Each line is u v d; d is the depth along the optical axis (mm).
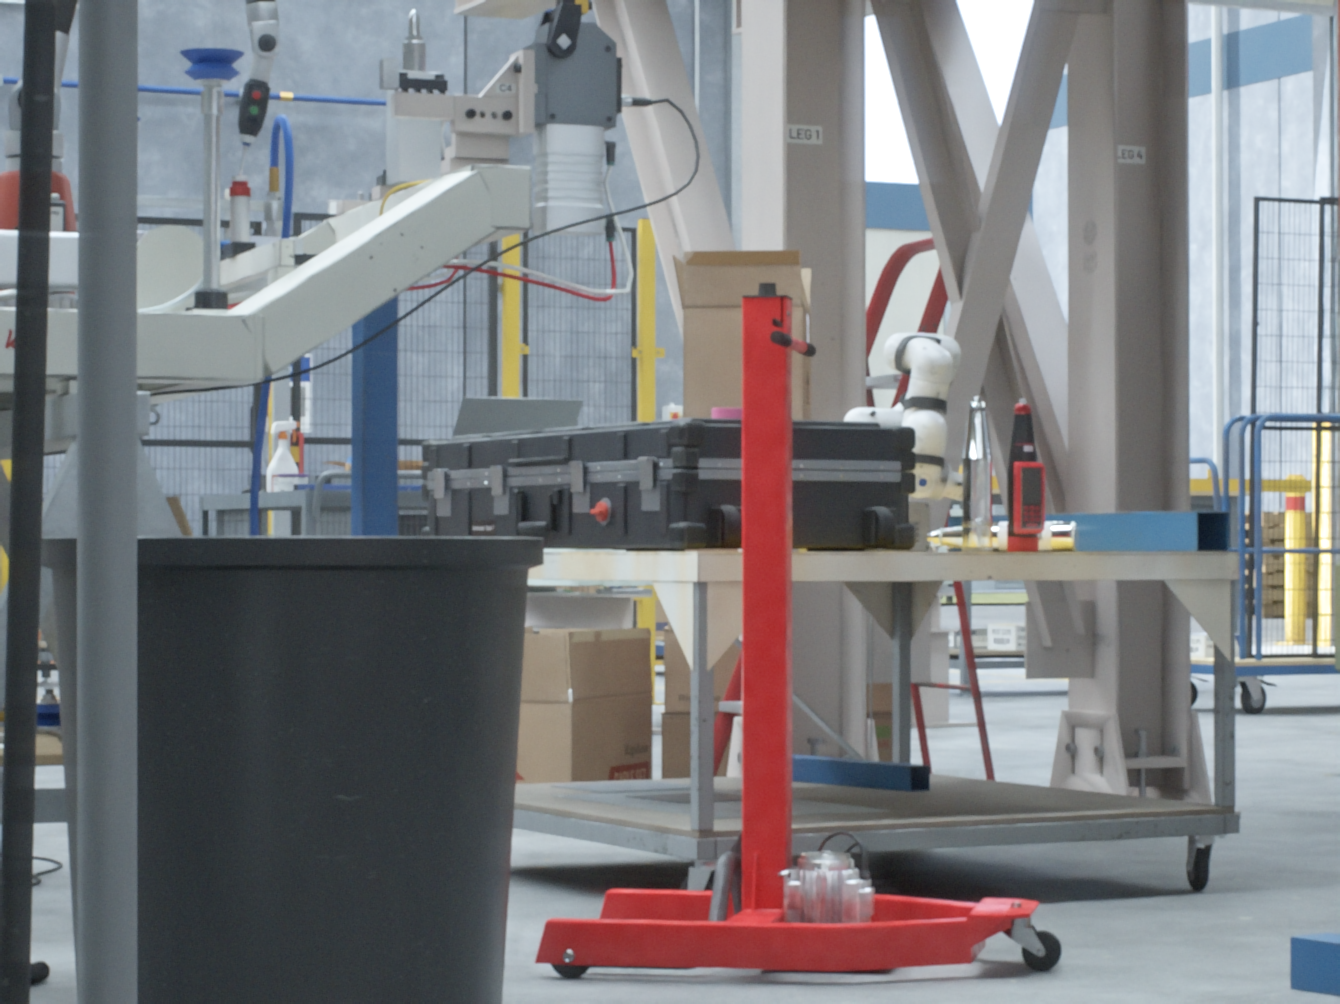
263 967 3025
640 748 7969
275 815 3019
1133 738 7607
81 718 745
